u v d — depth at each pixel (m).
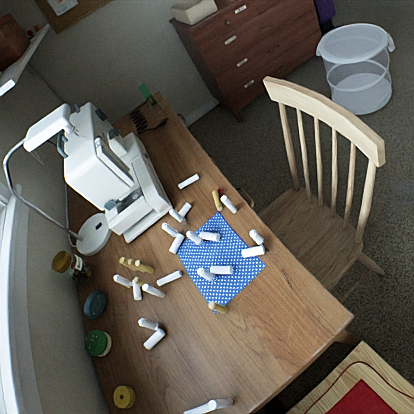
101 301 0.572
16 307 0.376
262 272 0.577
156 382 0.413
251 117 2.165
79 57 1.564
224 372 0.423
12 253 0.452
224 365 0.434
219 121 2.230
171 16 1.891
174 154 0.953
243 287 0.557
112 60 1.719
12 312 0.340
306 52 2.300
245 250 0.607
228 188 0.784
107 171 0.612
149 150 1.006
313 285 0.531
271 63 2.104
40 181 0.825
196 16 1.619
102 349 0.454
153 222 0.732
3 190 0.584
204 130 2.193
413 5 2.884
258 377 0.408
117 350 0.471
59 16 1.395
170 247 0.673
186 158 0.923
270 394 0.381
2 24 0.762
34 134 0.533
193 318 0.519
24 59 0.748
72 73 1.563
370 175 0.650
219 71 1.838
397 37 2.486
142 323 0.465
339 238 0.870
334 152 0.772
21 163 0.770
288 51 2.171
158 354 0.462
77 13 1.463
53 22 1.382
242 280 0.570
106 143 0.720
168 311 0.538
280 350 0.443
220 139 2.064
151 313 0.539
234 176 1.761
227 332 0.486
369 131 0.581
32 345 0.348
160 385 0.408
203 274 0.542
